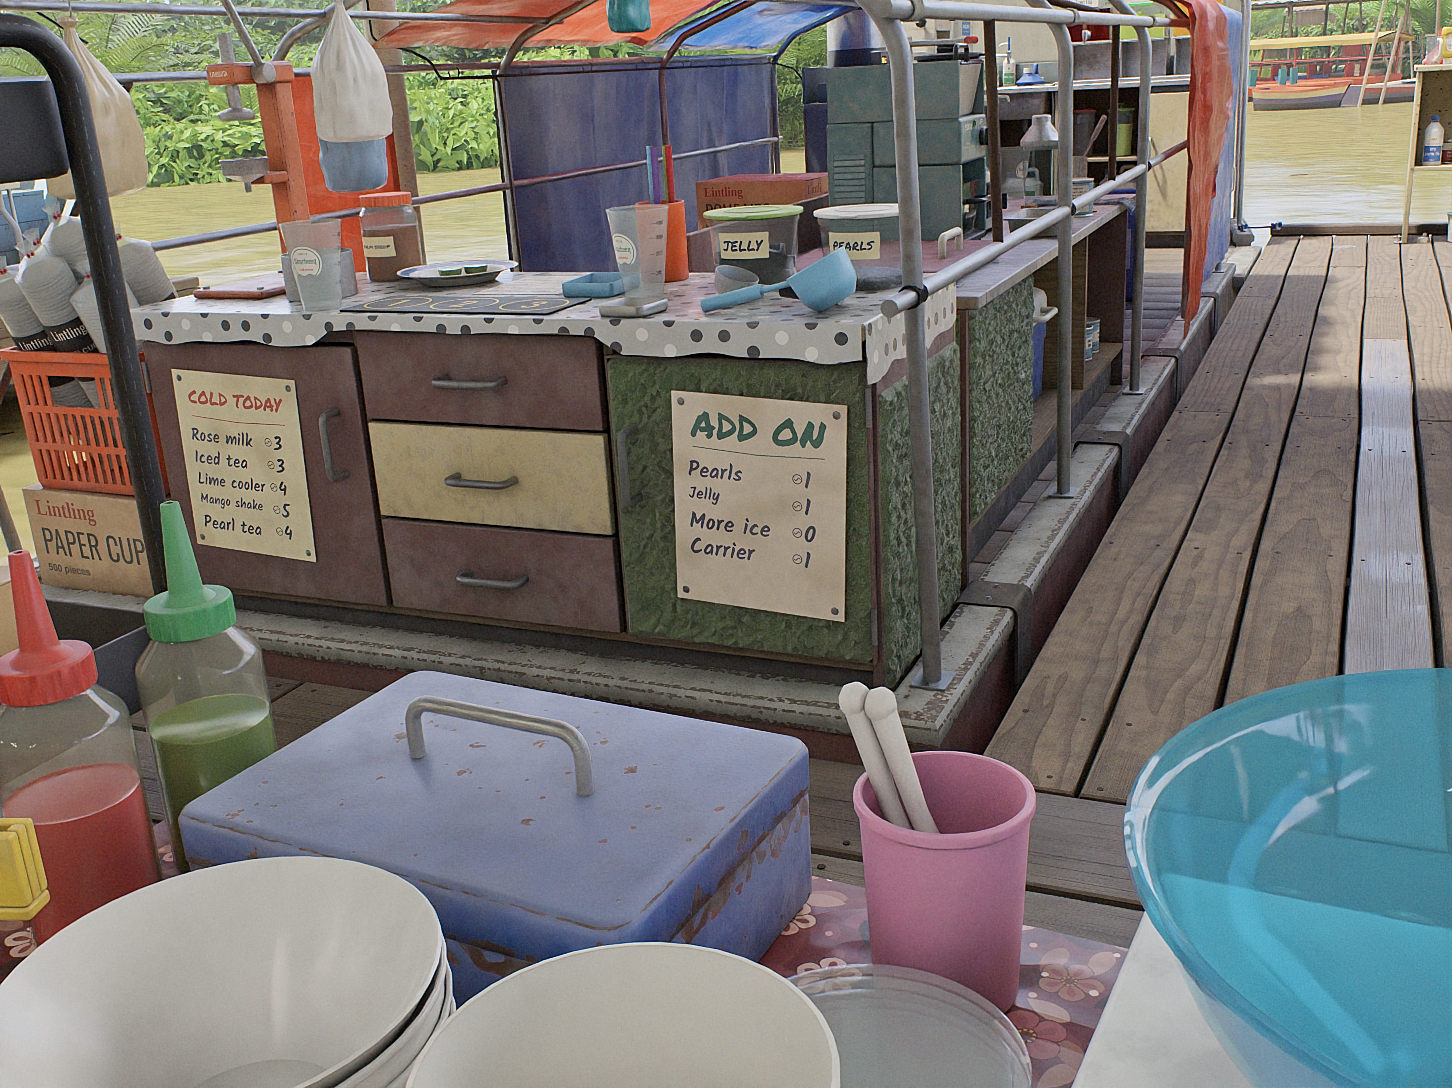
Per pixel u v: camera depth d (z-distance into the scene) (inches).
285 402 86.02
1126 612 88.31
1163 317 184.26
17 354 95.09
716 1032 17.12
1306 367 151.55
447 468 82.68
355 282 88.91
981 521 100.27
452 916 23.00
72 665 26.05
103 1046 19.53
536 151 164.09
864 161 106.90
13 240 309.82
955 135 103.56
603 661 80.32
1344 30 1722.69
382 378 82.58
